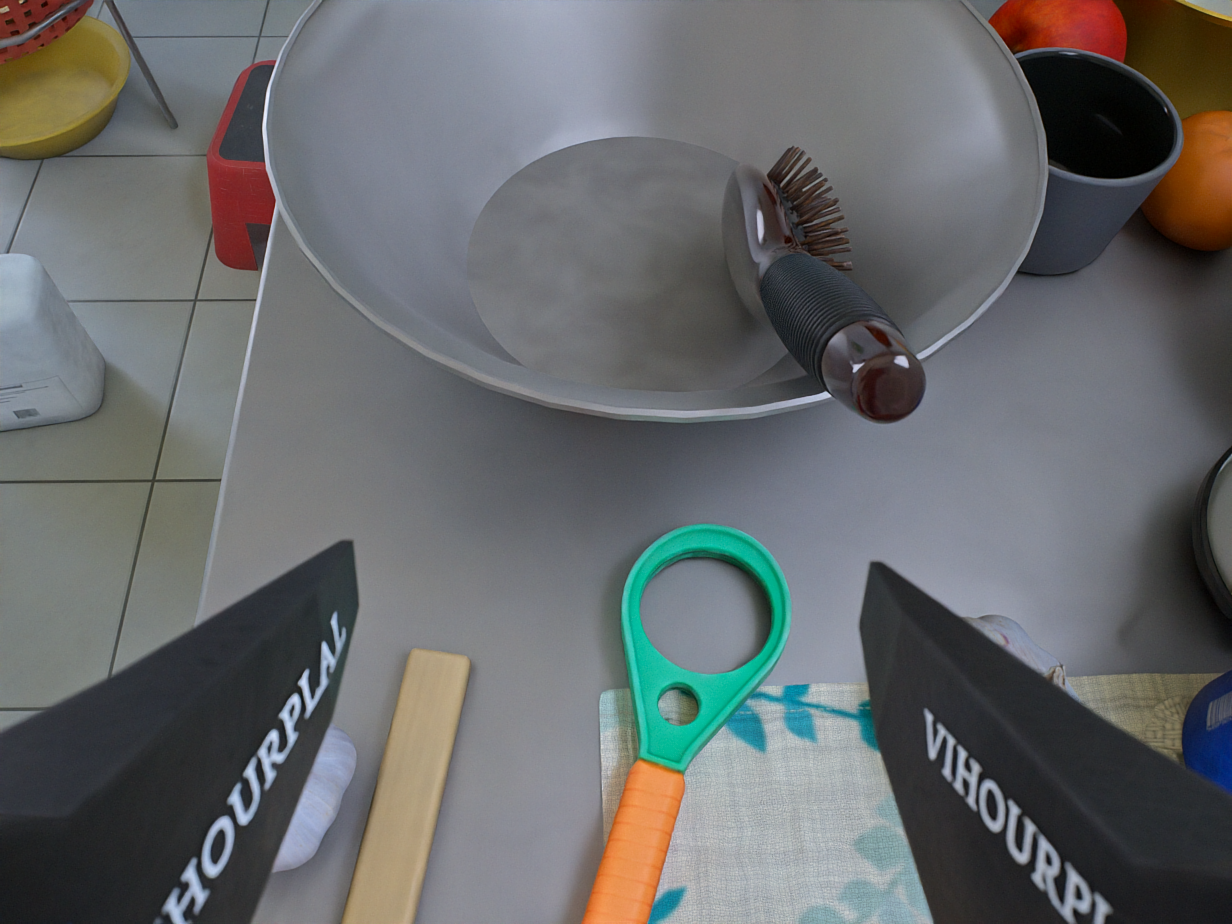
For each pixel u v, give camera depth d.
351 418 0.399
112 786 0.075
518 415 0.402
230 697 0.092
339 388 0.406
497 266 0.437
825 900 0.312
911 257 0.385
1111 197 0.400
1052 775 0.080
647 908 0.298
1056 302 0.444
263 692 0.099
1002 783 0.088
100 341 1.389
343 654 0.121
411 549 0.370
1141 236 0.467
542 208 0.455
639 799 0.312
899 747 0.111
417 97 0.420
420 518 0.377
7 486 1.267
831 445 0.400
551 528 0.377
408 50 0.414
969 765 0.095
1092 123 0.454
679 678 0.337
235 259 1.450
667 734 0.326
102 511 1.254
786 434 0.402
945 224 0.376
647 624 0.359
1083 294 0.447
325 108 0.372
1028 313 0.440
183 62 1.695
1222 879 0.061
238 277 1.456
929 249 0.376
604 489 0.386
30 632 1.169
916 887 0.315
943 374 0.421
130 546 1.231
